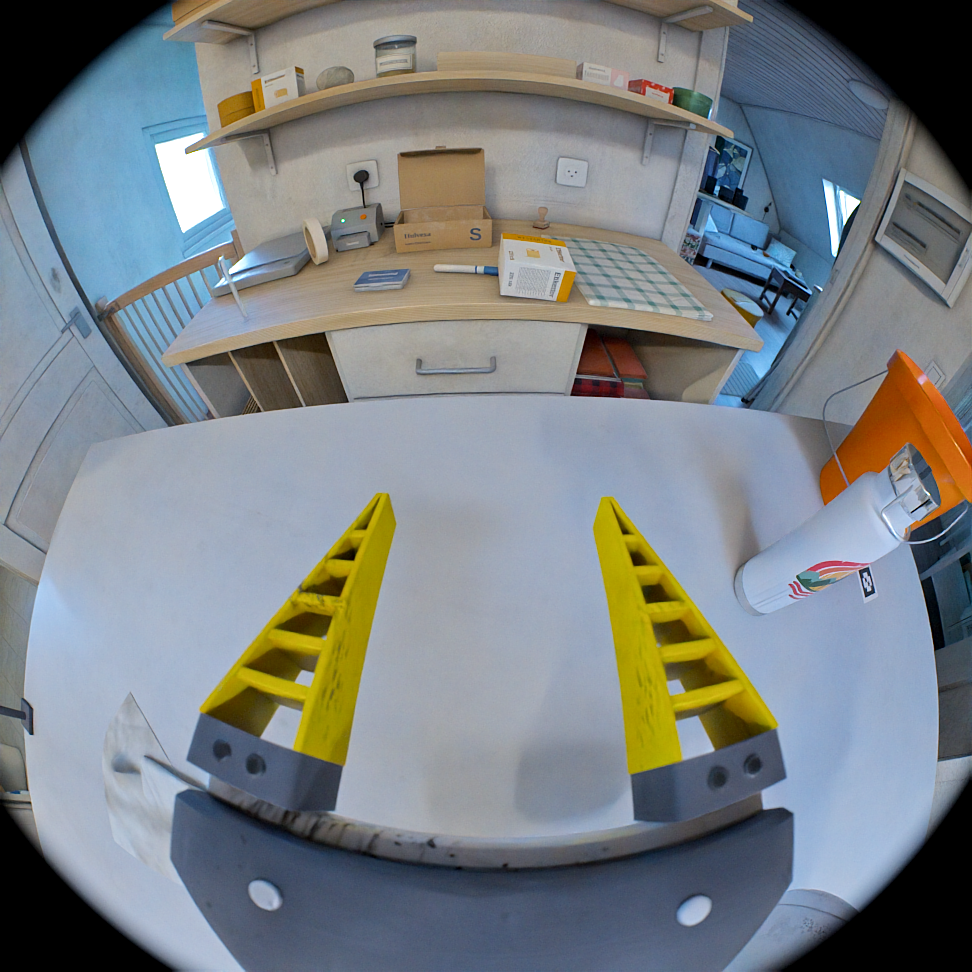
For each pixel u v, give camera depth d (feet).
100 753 0.515
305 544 1.167
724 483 1.317
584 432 1.452
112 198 1.615
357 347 1.762
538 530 1.209
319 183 2.019
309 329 1.583
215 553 1.126
